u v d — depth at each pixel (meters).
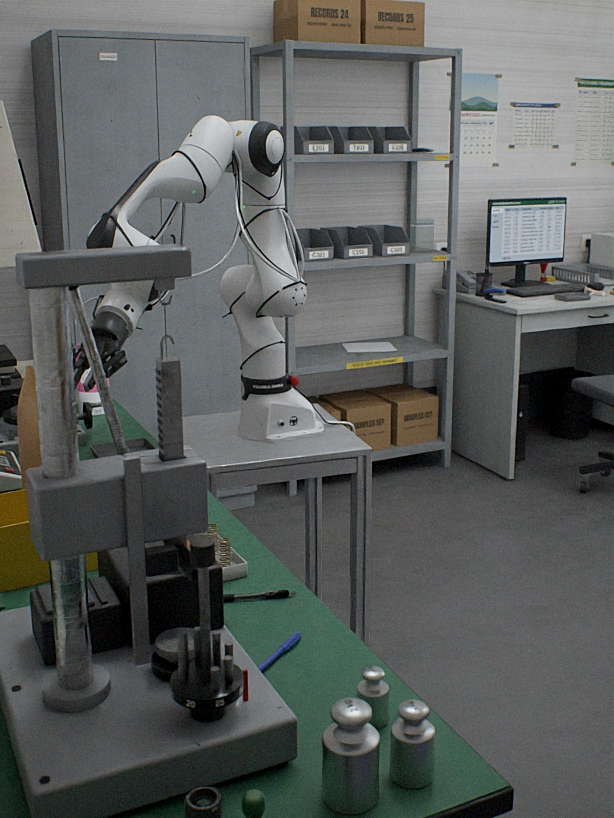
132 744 1.012
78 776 0.960
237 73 3.685
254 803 0.925
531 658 2.914
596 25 4.963
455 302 4.658
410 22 4.100
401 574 3.486
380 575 3.479
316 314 4.576
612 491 4.286
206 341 3.860
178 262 1.027
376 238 4.299
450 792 1.031
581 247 5.218
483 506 4.123
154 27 3.953
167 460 1.086
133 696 1.100
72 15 3.798
